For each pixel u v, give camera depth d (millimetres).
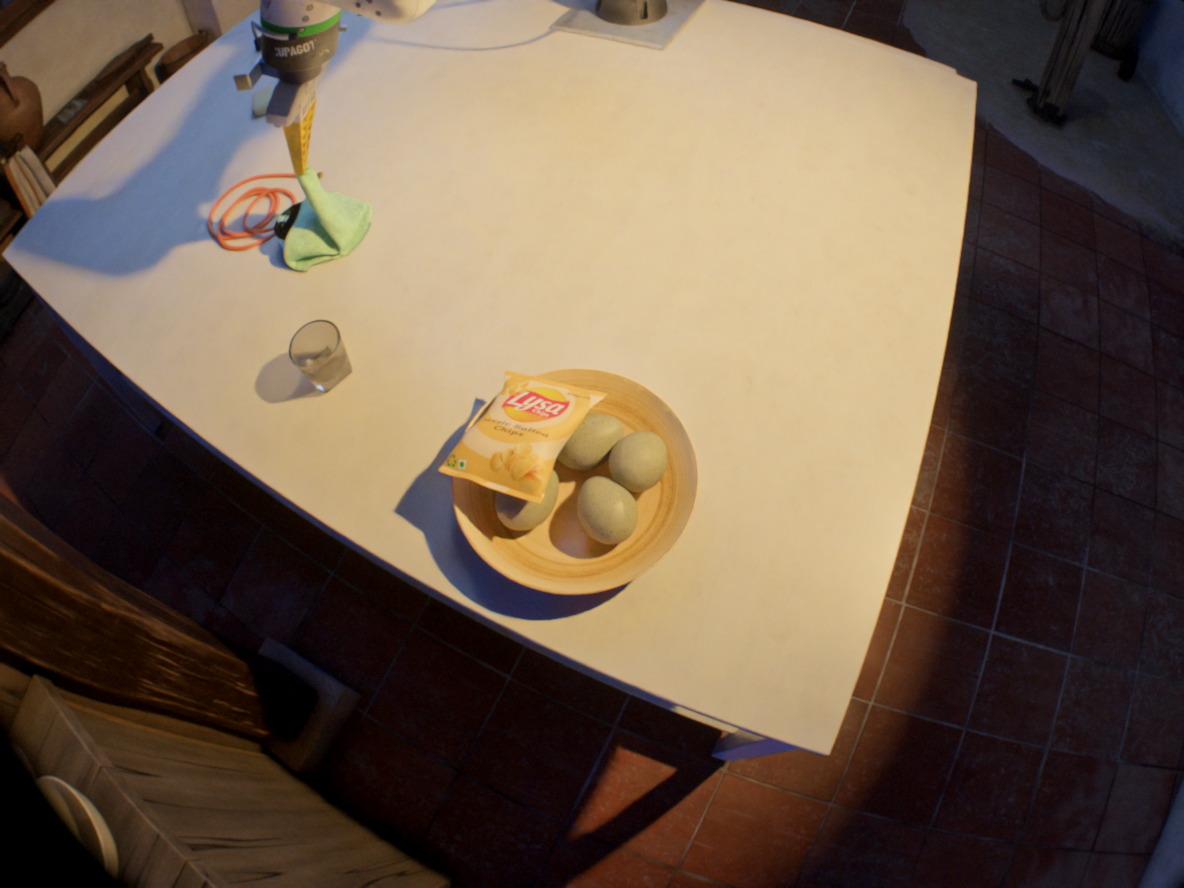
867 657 1370
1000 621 1400
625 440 704
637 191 1023
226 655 880
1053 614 1398
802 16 2986
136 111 1248
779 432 792
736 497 745
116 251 963
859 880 1059
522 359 845
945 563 1495
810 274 934
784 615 667
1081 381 1802
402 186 1031
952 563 1494
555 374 778
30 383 1700
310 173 867
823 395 822
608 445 717
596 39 1295
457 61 1253
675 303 899
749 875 1083
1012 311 1951
